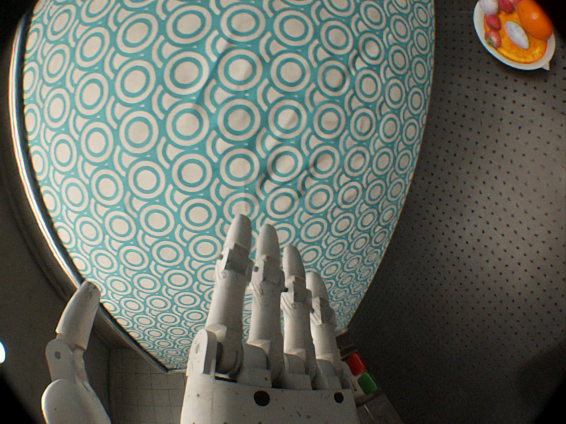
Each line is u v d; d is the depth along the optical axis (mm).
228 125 315
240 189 383
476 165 336
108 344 1472
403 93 384
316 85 324
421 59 346
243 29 235
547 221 168
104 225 309
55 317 841
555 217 147
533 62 95
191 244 405
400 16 272
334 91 340
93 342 1273
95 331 1323
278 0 218
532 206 205
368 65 327
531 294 191
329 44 286
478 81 263
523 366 143
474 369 290
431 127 438
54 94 150
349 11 253
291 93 320
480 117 293
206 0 186
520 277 229
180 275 435
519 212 239
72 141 211
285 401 51
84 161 239
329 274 628
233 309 74
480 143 313
